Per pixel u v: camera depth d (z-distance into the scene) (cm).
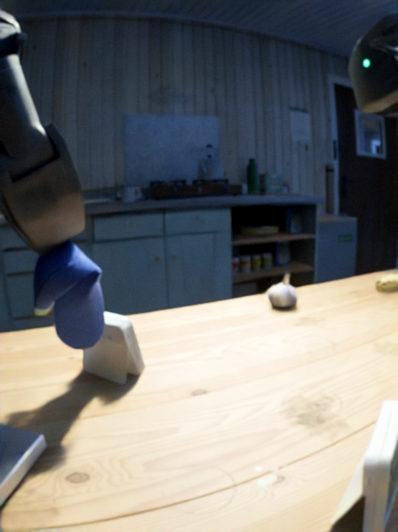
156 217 195.3
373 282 86.9
